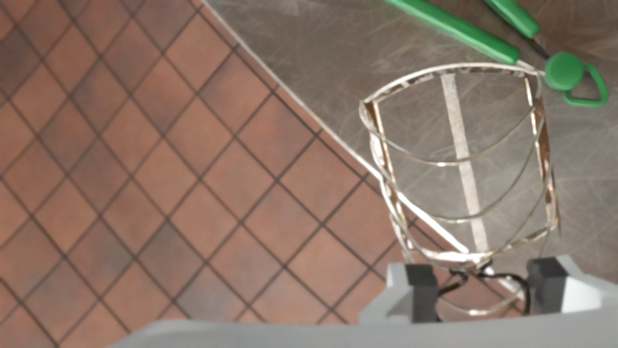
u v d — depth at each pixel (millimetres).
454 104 263
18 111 1242
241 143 1232
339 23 378
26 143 1220
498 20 378
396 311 135
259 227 1186
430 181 356
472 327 116
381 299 136
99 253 1162
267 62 373
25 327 1124
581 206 352
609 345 110
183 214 1188
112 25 1290
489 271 343
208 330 99
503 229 349
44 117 1235
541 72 350
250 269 1163
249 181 1209
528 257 344
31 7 1303
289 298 1149
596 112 365
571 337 113
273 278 1162
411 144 361
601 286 152
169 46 1282
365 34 377
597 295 151
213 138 1230
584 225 349
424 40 376
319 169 1217
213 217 1188
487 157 359
